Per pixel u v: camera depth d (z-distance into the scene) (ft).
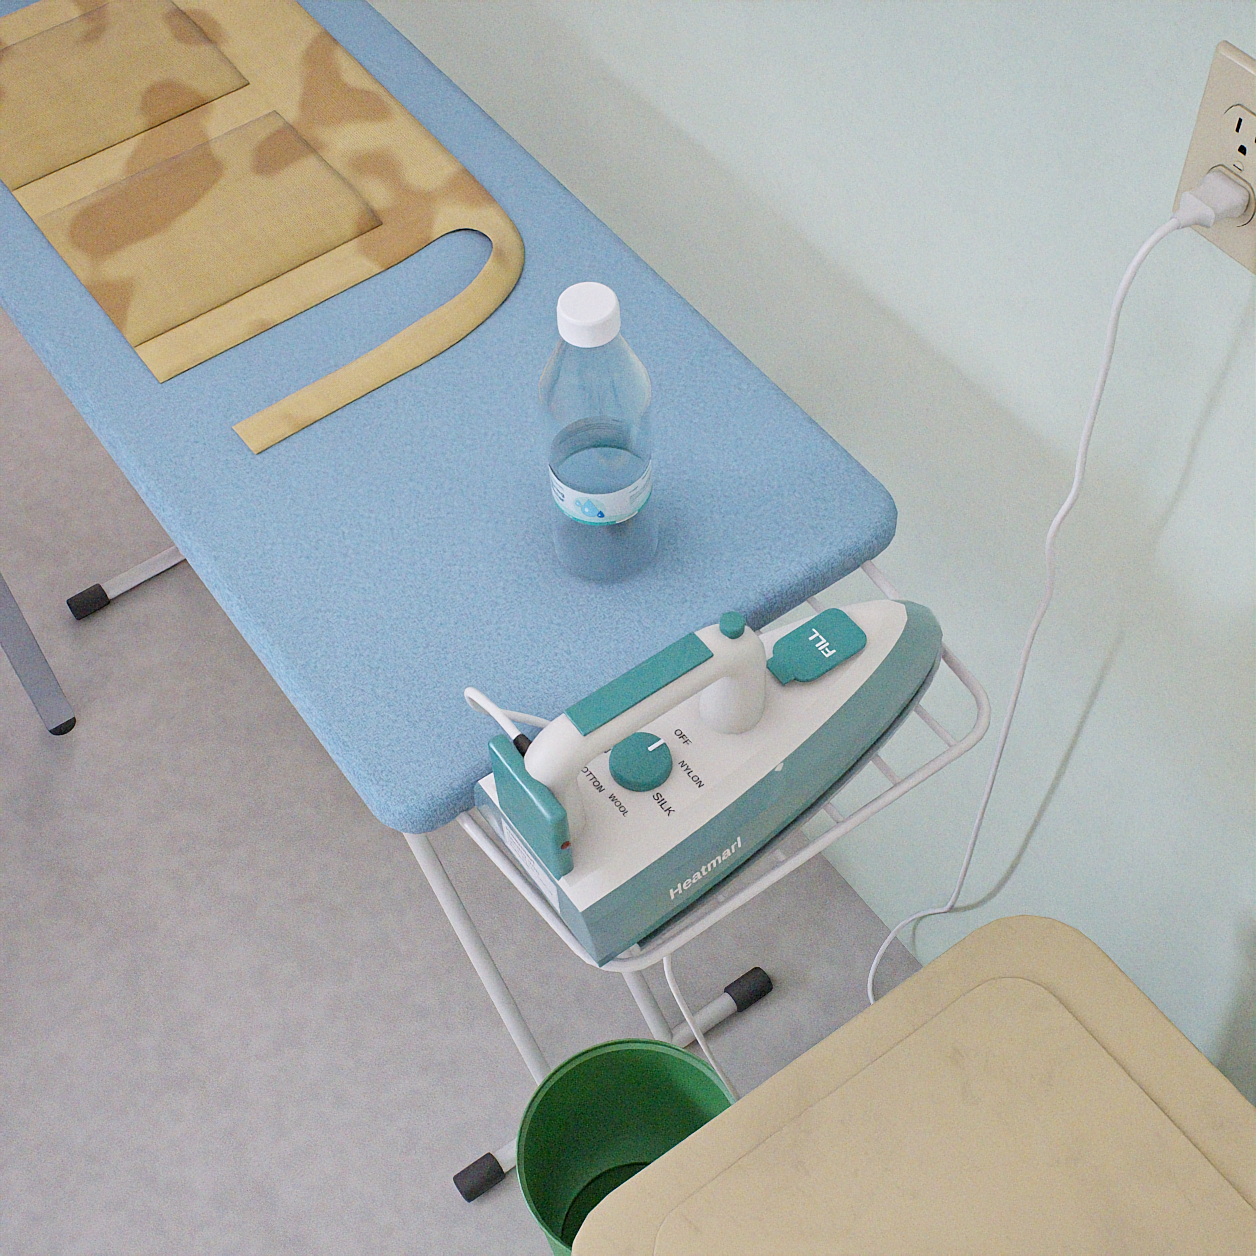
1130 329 3.580
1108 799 4.592
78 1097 6.093
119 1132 6.017
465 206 4.231
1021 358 3.940
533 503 3.708
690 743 3.169
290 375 3.944
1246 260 3.188
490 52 5.434
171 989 6.310
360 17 4.673
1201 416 3.532
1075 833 4.832
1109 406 3.763
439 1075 6.089
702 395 3.864
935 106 3.743
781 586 3.570
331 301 4.072
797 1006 6.183
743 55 4.262
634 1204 3.787
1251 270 3.190
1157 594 3.959
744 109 4.381
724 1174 3.806
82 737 6.935
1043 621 4.419
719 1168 3.824
